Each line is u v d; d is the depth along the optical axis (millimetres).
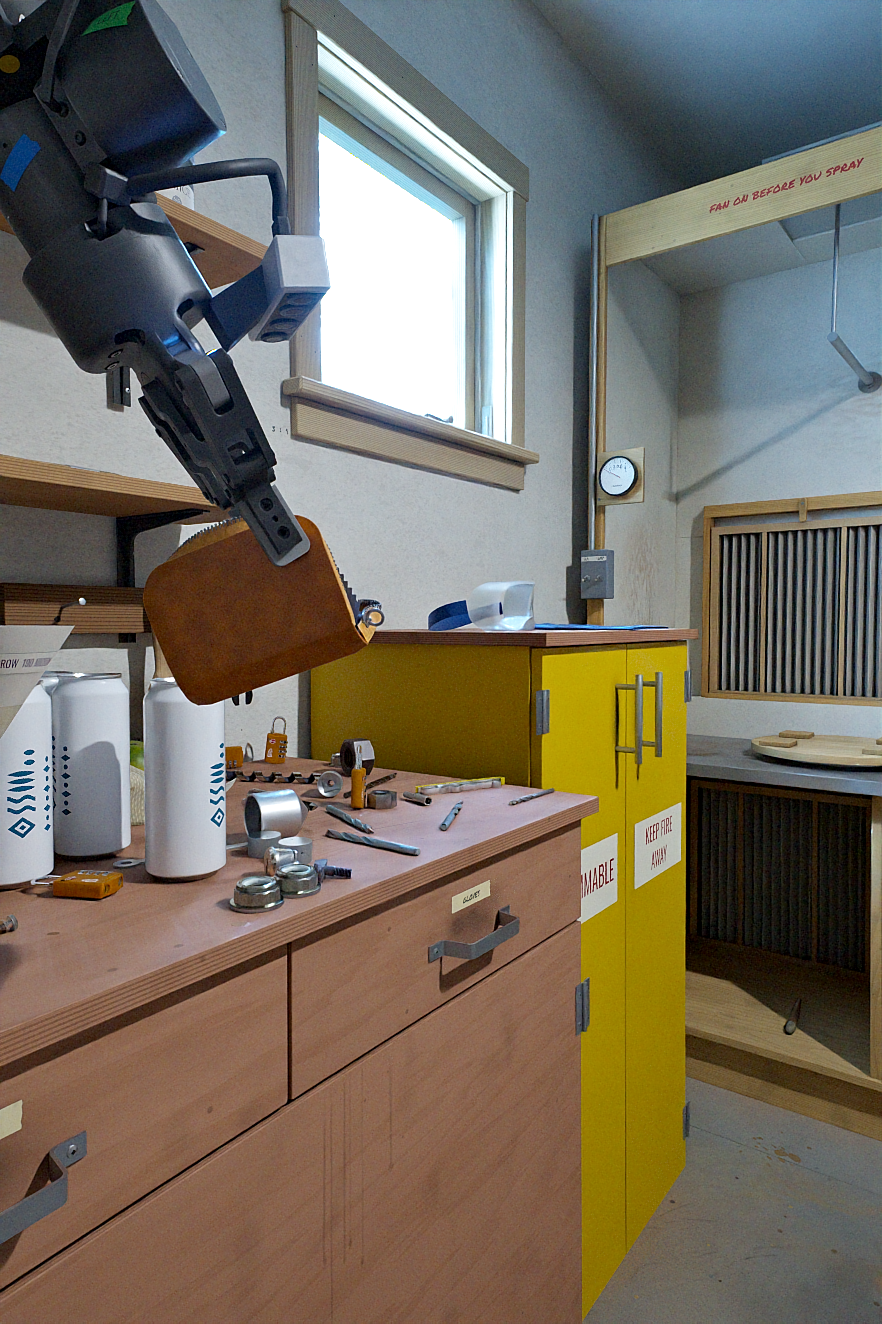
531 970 951
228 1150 604
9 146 380
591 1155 1320
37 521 1047
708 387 2531
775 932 2493
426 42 1653
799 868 2451
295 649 460
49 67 368
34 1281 493
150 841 708
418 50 1633
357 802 970
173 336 398
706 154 2591
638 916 1455
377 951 731
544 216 2037
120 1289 538
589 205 2225
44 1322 499
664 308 2478
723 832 2572
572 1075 1038
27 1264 489
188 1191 577
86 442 1097
